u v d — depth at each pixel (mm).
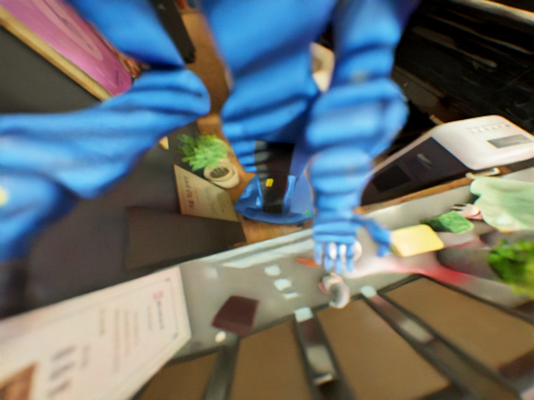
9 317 180
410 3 179
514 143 485
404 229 375
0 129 123
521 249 267
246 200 862
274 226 1162
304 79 162
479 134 505
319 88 222
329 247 264
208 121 1726
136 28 176
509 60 647
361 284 366
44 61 350
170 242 461
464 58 754
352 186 167
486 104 663
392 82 948
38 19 348
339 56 180
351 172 159
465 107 698
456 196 477
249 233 1138
